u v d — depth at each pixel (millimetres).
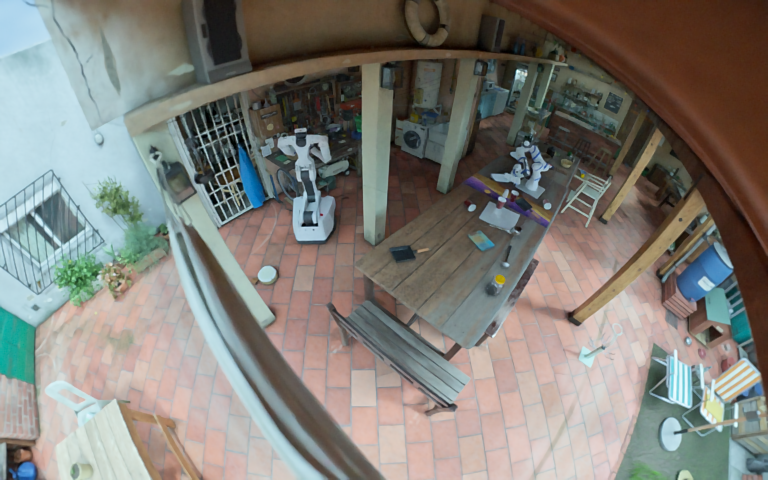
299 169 2797
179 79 919
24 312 1579
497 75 7123
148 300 2527
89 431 853
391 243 2320
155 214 3152
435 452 1757
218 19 723
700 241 2209
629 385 1990
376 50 1512
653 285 2975
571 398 2006
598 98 5748
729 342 2033
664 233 1424
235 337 615
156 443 1452
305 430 496
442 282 2055
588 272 3147
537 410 1965
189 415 1746
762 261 386
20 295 1501
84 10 354
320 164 3578
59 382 961
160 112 805
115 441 890
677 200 3644
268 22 1049
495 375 2242
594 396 1981
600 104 5814
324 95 3477
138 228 2791
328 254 3212
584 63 5376
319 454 455
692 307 2278
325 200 3338
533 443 1742
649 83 438
